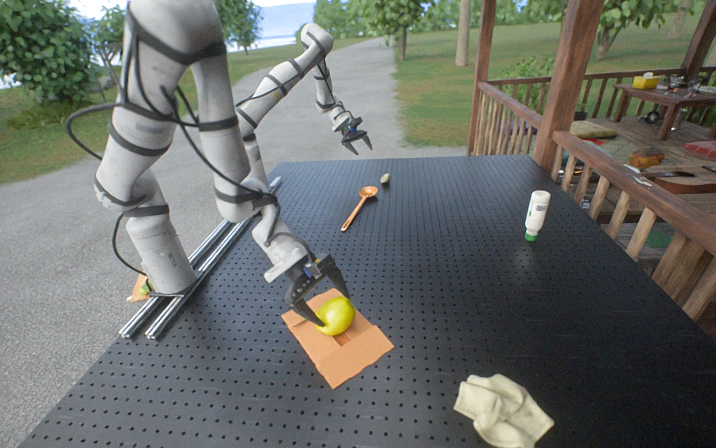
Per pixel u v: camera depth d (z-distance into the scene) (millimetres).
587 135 2484
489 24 2750
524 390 559
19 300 2018
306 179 1504
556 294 771
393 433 532
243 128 1170
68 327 1785
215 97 528
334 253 981
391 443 520
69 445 554
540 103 3079
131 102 498
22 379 1516
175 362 684
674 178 1667
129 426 574
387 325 728
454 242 984
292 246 655
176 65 441
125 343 738
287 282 881
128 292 2007
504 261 890
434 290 813
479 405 552
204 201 3090
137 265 2252
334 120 1449
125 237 2604
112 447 546
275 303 814
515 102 2144
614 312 712
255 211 671
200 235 2543
